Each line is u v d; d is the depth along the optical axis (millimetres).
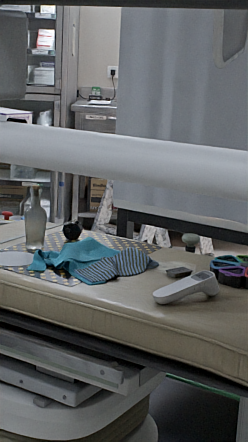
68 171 517
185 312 1300
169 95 2191
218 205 2167
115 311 1308
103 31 5007
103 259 1513
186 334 1229
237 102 2075
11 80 572
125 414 1676
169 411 2645
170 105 2194
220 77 2087
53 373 1436
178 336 1241
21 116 3345
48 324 1403
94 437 1569
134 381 1305
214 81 2098
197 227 2238
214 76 2095
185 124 2179
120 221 2396
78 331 1362
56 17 4280
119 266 1522
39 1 514
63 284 1410
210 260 1630
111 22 4991
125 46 2250
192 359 1231
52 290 1385
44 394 1415
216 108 2111
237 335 1206
